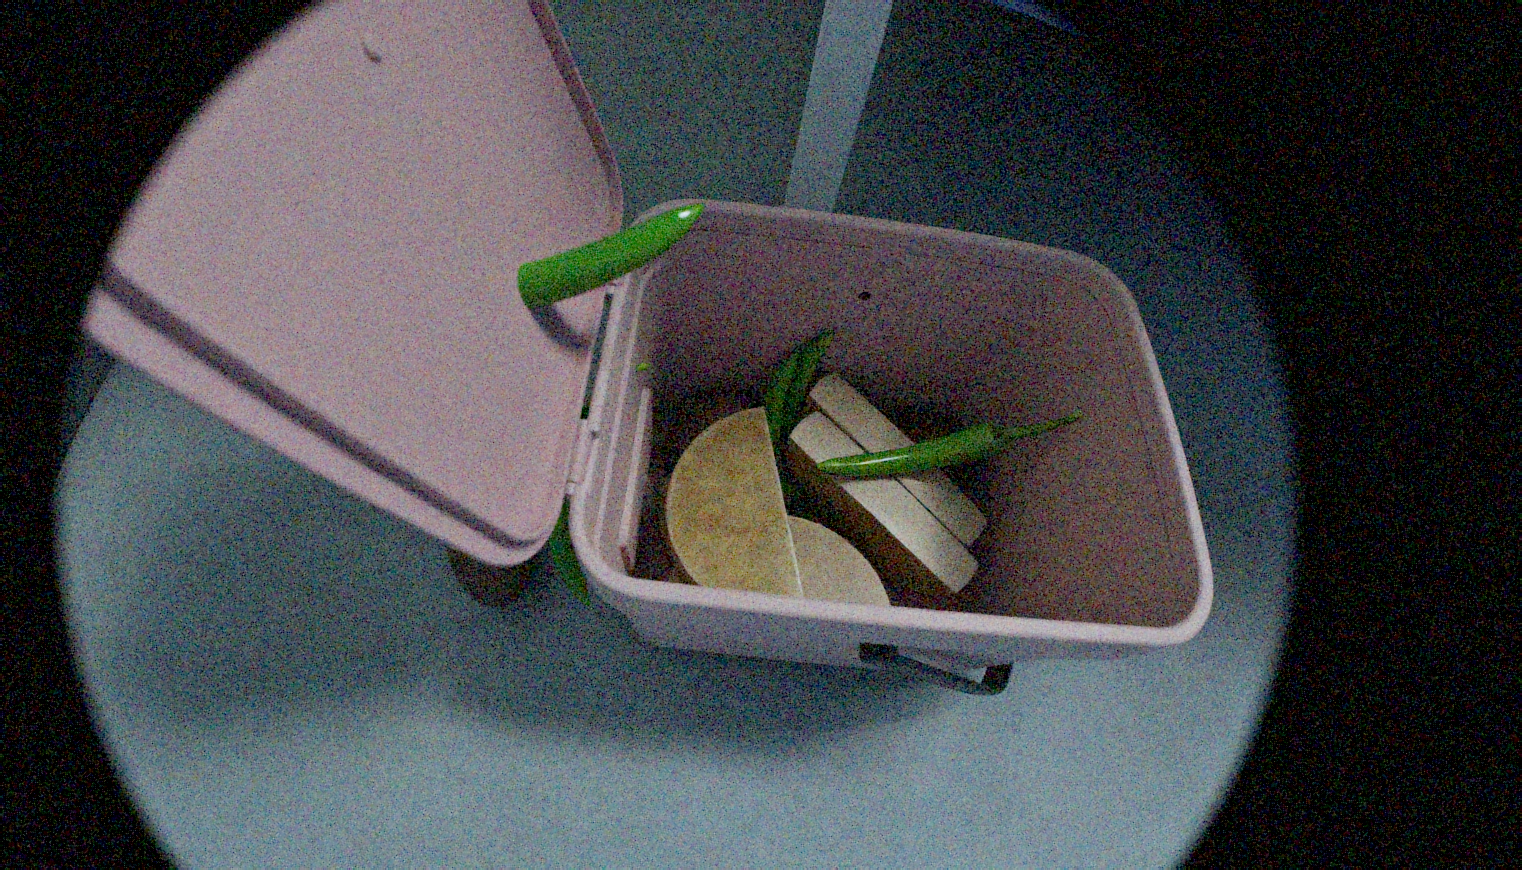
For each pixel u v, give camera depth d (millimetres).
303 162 99
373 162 117
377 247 120
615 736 339
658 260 280
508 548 166
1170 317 488
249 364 84
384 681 349
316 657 354
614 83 612
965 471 354
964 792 327
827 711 347
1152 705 345
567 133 207
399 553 384
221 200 83
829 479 332
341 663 353
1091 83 678
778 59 642
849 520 349
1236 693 346
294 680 347
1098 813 319
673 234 171
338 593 371
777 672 356
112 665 343
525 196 180
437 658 356
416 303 133
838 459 315
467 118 148
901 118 596
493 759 333
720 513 309
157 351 73
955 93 626
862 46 339
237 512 394
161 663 347
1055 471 289
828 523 376
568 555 305
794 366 338
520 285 176
